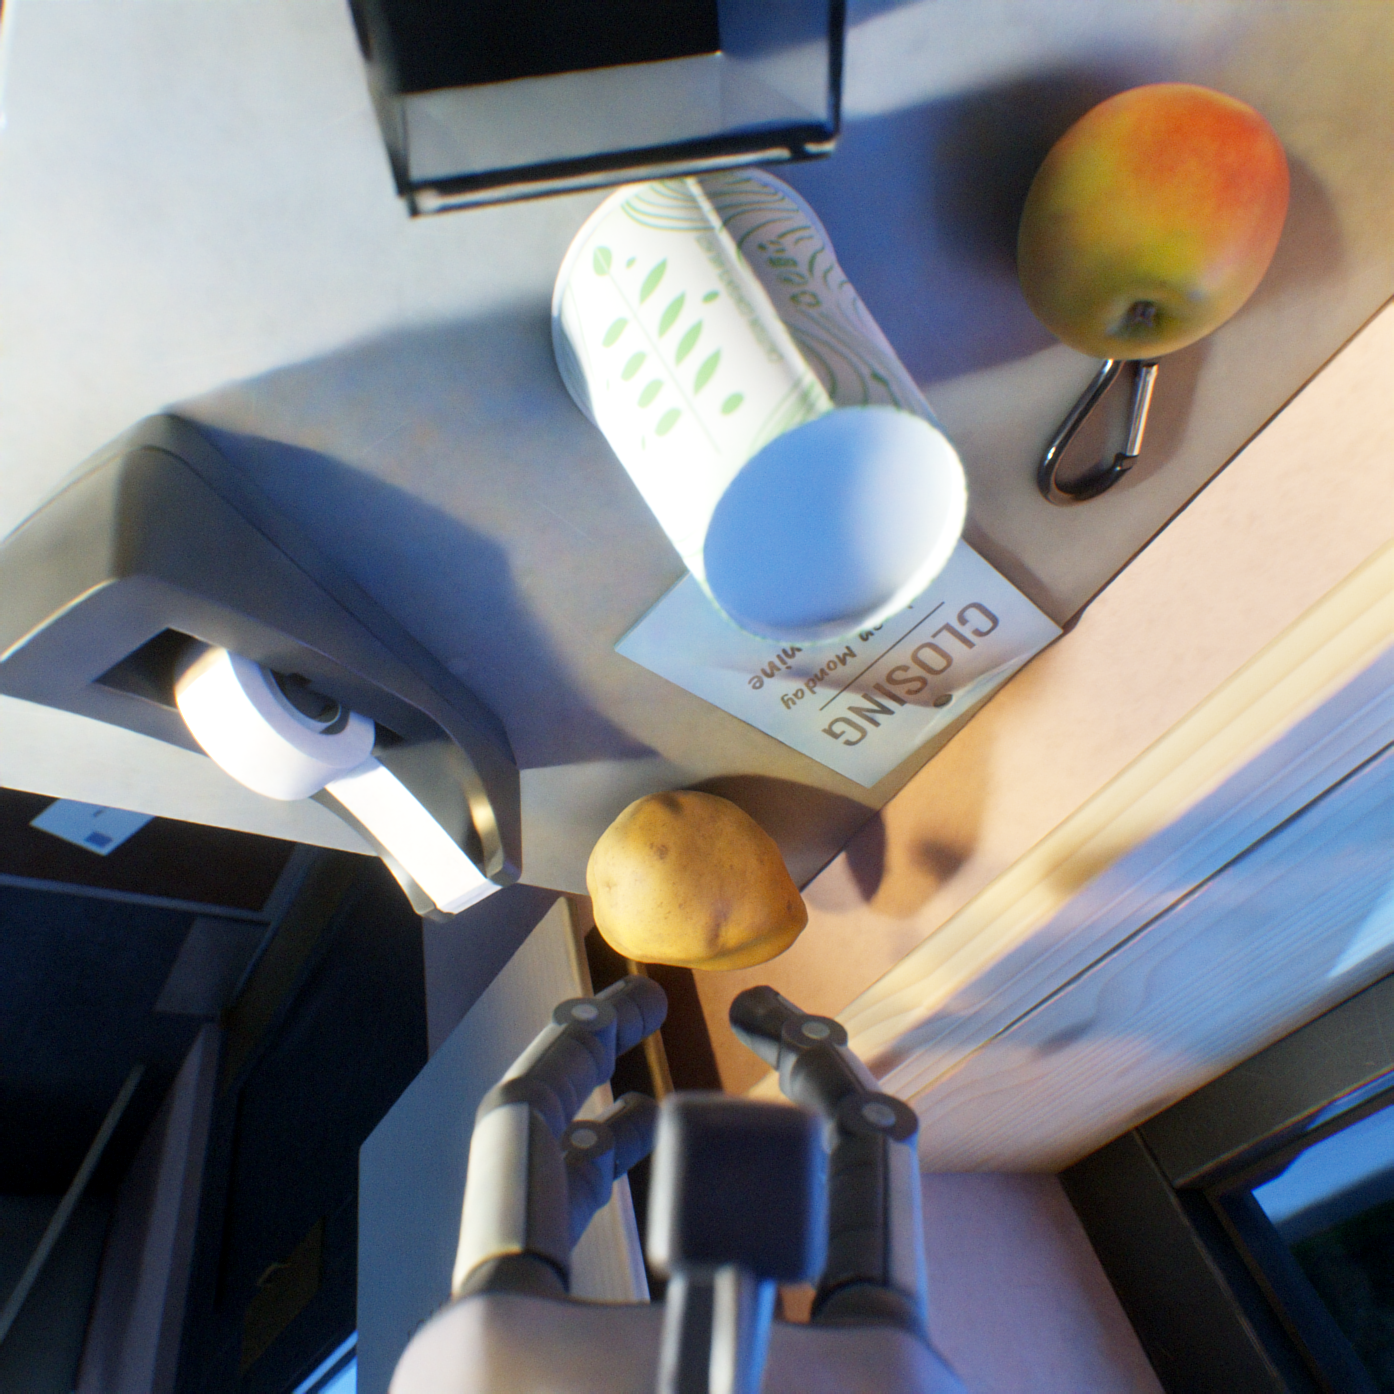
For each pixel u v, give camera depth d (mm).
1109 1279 467
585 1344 134
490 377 252
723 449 165
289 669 247
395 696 271
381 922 1147
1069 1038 367
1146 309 222
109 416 237
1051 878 294
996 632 360
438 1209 525
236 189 209
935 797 408
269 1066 1419
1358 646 238
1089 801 290
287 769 247
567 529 290
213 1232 1387
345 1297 897
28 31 184
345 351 239
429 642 308
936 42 220
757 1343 109
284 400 244
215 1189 1448
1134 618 350
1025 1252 448
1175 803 267
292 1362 969
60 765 308
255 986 1586
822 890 452
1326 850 304
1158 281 212
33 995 1561
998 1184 473
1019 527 330
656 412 187
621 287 210
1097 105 238
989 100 231
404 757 292
